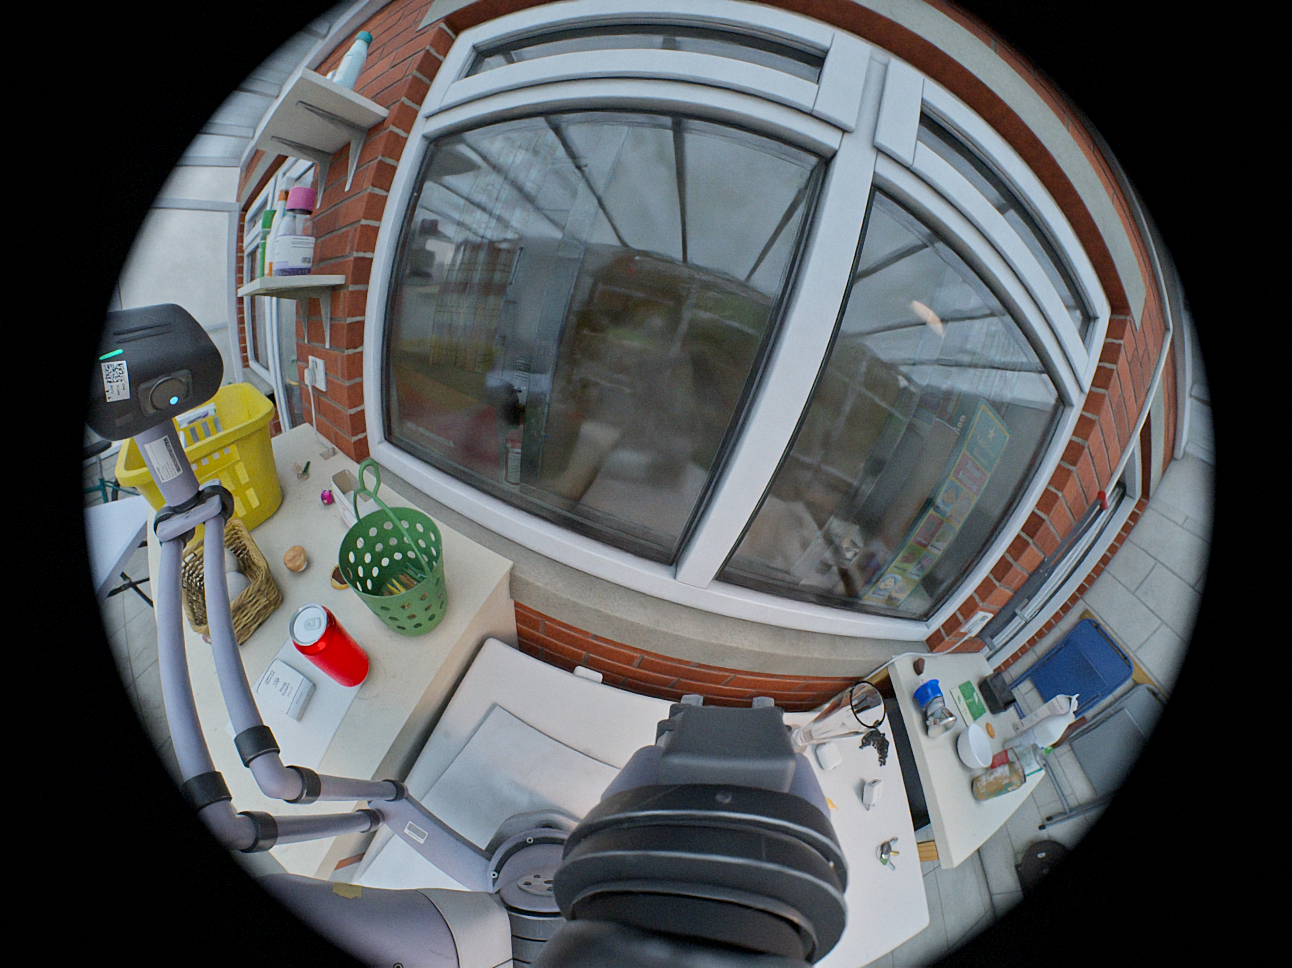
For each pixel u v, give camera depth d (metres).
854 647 0.488
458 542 0.457
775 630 0.512
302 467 0.365
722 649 0.470
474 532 0.508
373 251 0.289
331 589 0.238
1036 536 0.250
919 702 0.310
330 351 0.357
